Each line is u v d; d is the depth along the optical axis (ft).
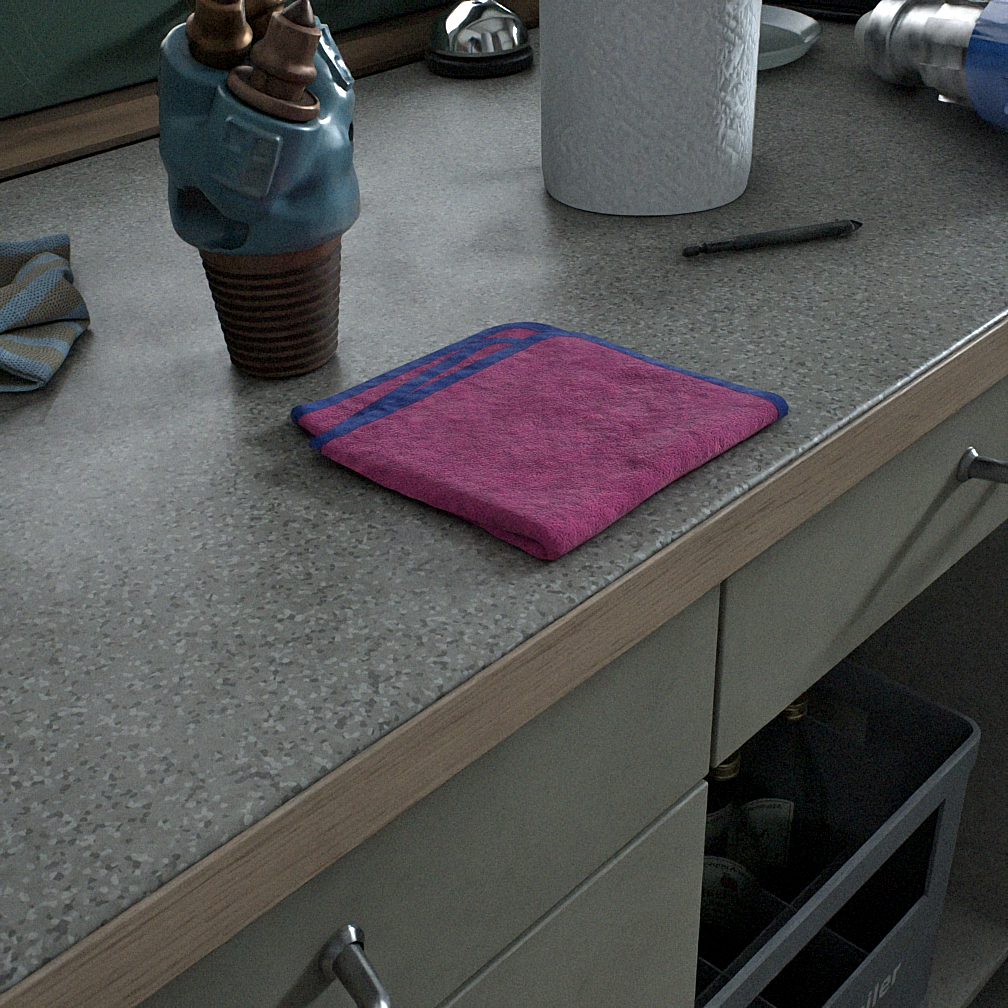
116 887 1.279
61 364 2.208
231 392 2.108
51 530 1.796
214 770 1.407
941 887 3.887
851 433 1.984
